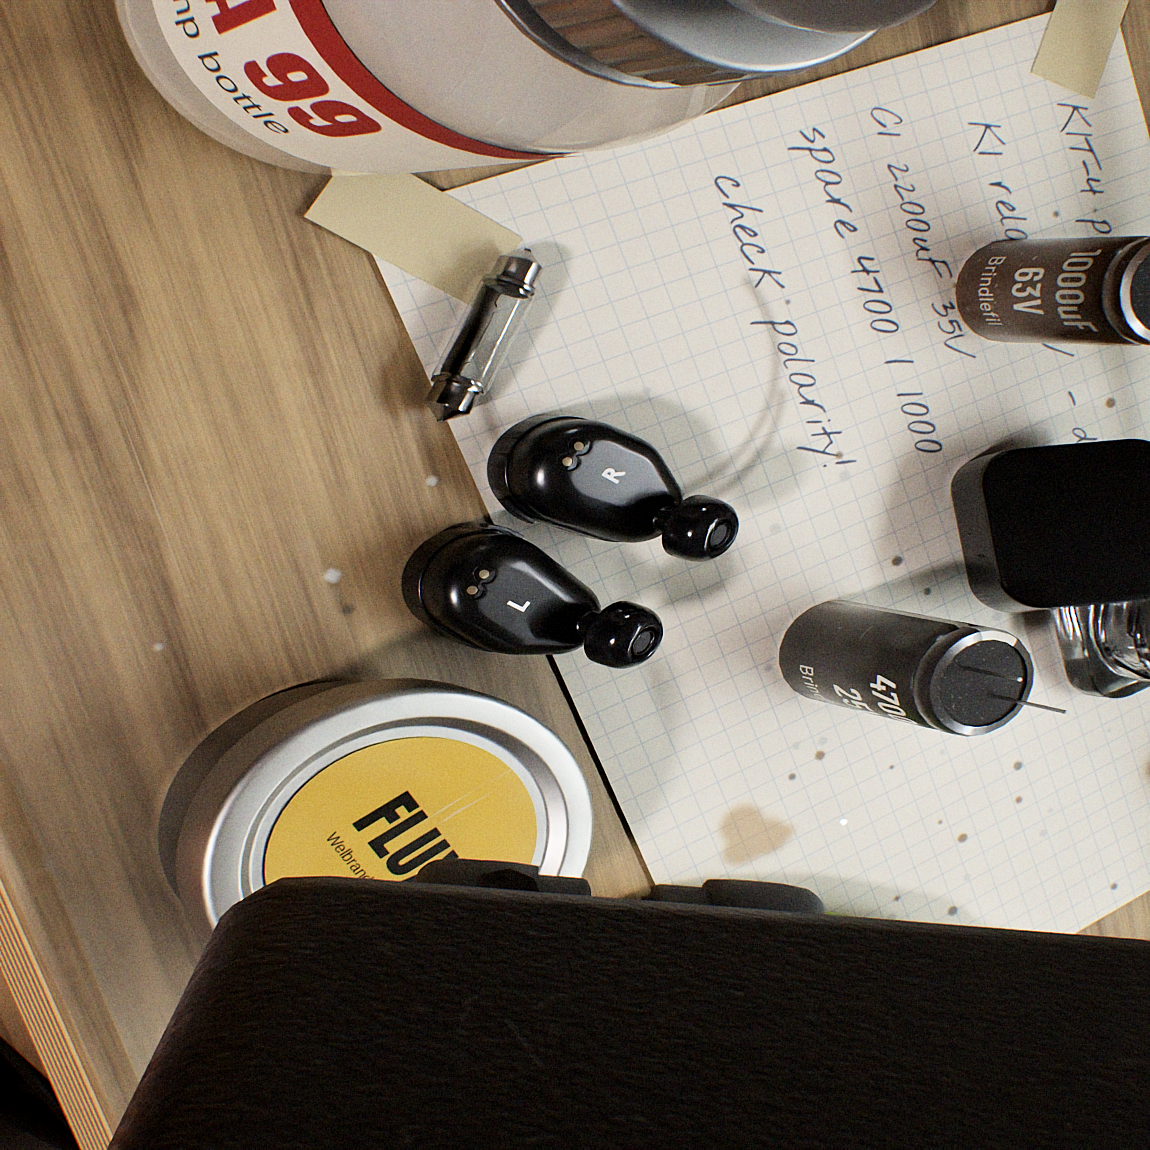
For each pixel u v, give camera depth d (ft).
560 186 0.975
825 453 1.091
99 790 0.911
